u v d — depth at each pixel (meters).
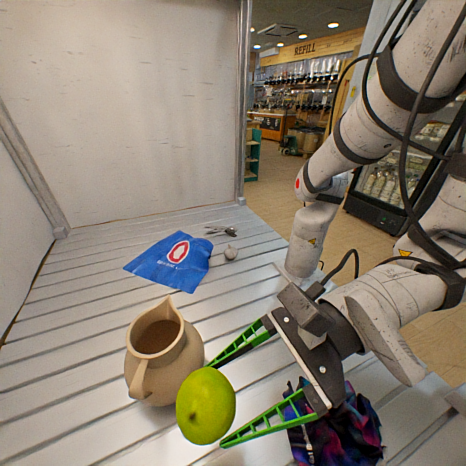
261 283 0.619
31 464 0.311
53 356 0.441
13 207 0.623
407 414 0.361
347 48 5.705
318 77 6.224
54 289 0.598
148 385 0.305
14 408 0.367
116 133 0.768
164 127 0.819
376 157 0.303
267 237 0.827
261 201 2.814
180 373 0.318
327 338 0.228
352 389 0.365
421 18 0.180
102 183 0.845
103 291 0.592
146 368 0.308
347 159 0.322
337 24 5.114
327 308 0.242
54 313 0.530
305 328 0.178
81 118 0.709
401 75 0.205
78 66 0.637
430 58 0.180
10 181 0.634
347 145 0.303
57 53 0.610
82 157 0.770
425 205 1.774
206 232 0.810
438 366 1.070
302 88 7.341
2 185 0.597
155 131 0.813
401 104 0.217
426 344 1.166
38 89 0.631
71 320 0.514
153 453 0.321
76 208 0.854
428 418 0.357
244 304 0.561
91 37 0.618
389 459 0.316
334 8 4.239
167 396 0.313
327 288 0.603
